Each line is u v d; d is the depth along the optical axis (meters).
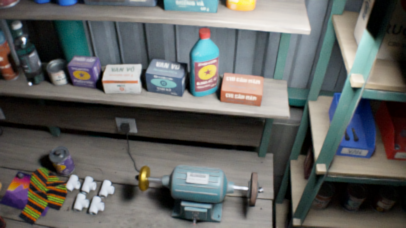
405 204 1.324
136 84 1.146
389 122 1.096
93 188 1.430
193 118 1.429
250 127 1.427
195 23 0.908
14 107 1.512
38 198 1.380
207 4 0.908
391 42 0.825
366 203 1.375
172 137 1.528
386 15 0.684
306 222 1.322
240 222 1.337
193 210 1.263
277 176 1.917
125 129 1.474
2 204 1.363
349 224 1.311
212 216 1.321
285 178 1.639
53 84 1.206
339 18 1.001
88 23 1.432
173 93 1.161
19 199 1.380
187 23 0.910
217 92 1.182
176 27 1.401
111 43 1.515
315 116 1.219
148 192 1.428
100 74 1.203
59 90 1.186
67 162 1.434
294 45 1.423
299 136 1.421
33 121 1.567
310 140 1.679
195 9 0.923
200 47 1.036
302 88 1.544
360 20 0.891
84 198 1.382
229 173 1.496
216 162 1.536
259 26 0.892
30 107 1.498
